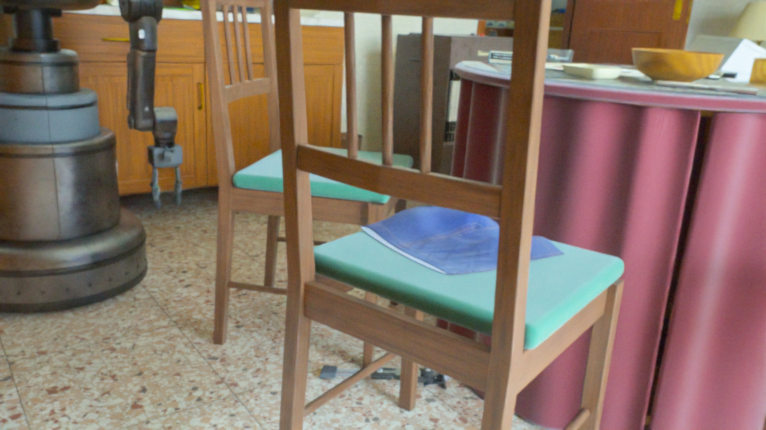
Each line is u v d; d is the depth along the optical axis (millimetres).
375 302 1596
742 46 1978
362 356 1718
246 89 1763
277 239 2038
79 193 1842
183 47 2559
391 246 1140
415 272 1035
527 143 752
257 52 2735
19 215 1792
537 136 761
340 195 1544
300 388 1119
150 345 1714
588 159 1278
